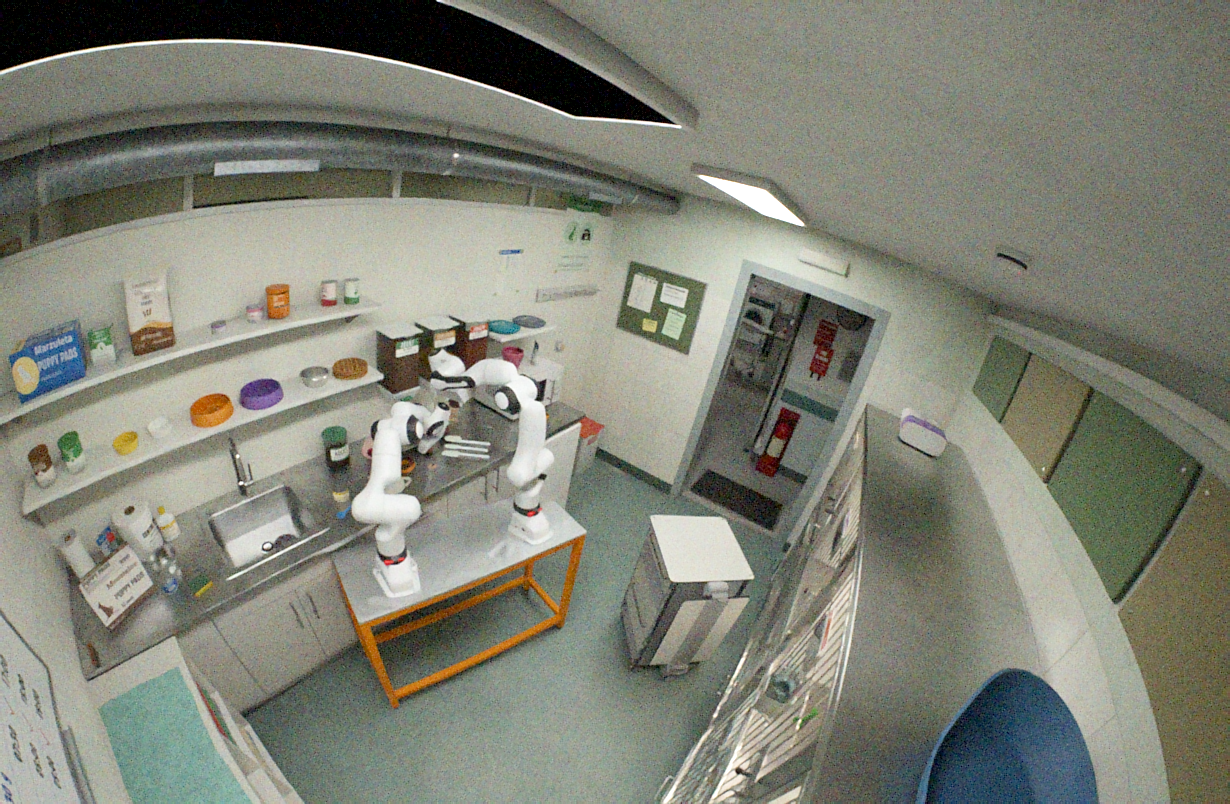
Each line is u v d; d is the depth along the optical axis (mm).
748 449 4935
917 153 474
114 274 769
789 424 4369
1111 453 662
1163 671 206
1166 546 342
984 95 225
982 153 347
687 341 3342
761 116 609
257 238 1257
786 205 1565
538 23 337
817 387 4120
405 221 1845
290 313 1440
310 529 1644
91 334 694
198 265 1077
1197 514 265
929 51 211
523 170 1671
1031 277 834
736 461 4650
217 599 1050
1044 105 173
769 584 2989
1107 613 482
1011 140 270
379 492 1382
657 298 3367
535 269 2830
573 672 2141
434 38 364
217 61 348
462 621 2277
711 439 4998
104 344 749
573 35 381
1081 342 985
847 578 1128
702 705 2058
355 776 1275
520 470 1733
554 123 1111
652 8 312
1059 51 103
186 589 1011
